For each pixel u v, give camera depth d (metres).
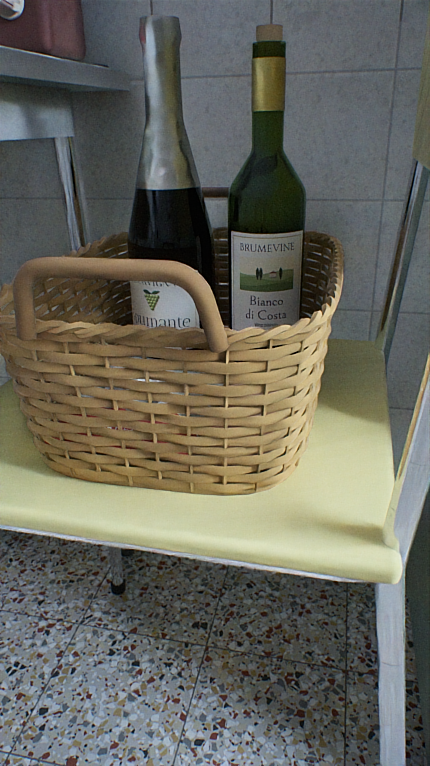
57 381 0.363
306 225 0.768
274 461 0.382
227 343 0.315
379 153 0.713
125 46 0.725
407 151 0.705
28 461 0.436
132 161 0.784
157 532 0.360
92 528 0.369
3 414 0.508
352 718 0.721
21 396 0.395
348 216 0.752
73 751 0.691
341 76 0.687
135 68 0.734
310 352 0.350
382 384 0.550
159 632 0.850
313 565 0.338
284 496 0.389
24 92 0.593
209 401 0.346
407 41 0.658
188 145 0.522
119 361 0.343
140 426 0.367
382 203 0.736
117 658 0.810
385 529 0.341
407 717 0.721
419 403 0.302
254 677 0.778
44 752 0.690
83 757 0.684
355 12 0.657
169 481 0.390
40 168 0.816
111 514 0.375
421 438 0.306
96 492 0.398
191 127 0.748
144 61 0.493
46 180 0.822
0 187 0.841
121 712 0.735
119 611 0.888
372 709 0.732
